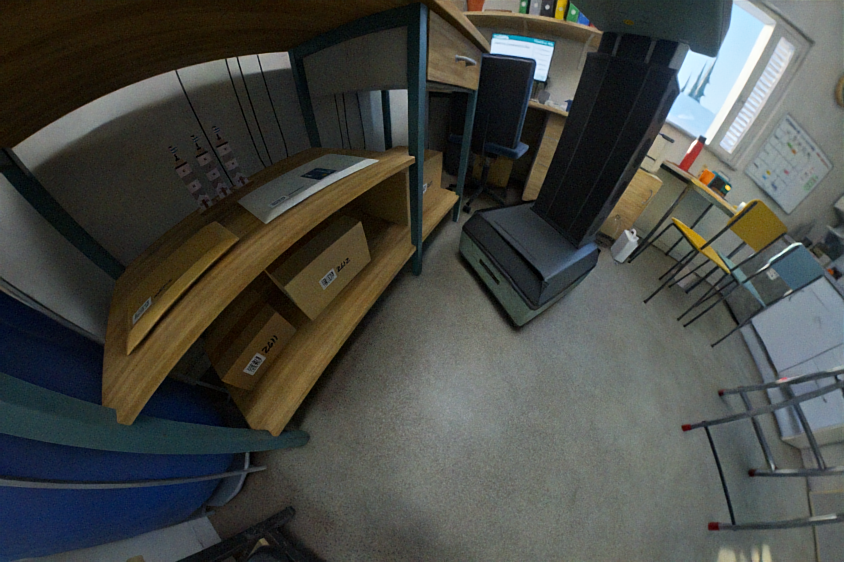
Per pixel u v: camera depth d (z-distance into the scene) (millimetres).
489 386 593
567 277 607
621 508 288
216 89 269
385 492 387
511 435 491
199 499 181
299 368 429
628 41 211
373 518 338
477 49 454
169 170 257
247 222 275
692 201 860
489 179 1592
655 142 641
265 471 362
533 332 721
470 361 648
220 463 256
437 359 650
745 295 629
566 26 597
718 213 726
